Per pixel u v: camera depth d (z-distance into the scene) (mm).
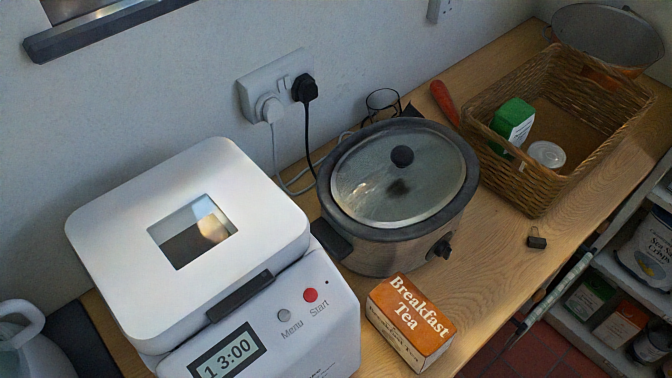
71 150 689
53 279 817
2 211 673
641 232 1283
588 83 1122
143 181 657
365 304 880
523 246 961
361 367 809
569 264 1908
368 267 860
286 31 831
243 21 756
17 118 608
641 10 1235
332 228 838
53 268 802
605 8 1268
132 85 693
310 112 1020
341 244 818
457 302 884
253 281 582
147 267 574
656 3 1199
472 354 826
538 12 1465
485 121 1093
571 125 1168
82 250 588
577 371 1671
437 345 742
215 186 653
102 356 814
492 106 1071
